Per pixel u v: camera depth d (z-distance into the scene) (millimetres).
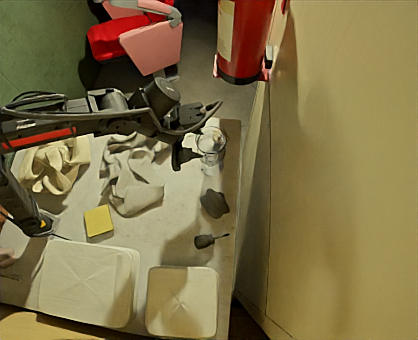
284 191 509
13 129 318
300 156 418
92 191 711
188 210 692
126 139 745
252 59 685
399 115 162
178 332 520
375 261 177
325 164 308
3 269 616
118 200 688
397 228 156
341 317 213
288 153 500
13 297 588
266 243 632
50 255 568
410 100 149
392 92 170
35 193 708
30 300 587
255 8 521
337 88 277
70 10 1450
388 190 172
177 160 542
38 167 728
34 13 1148
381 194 182
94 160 749
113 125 409
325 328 241
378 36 184
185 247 654
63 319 588
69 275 551
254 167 1016
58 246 577
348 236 230
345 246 233
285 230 472
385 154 180
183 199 703
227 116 1863
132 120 446
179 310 540
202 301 548
